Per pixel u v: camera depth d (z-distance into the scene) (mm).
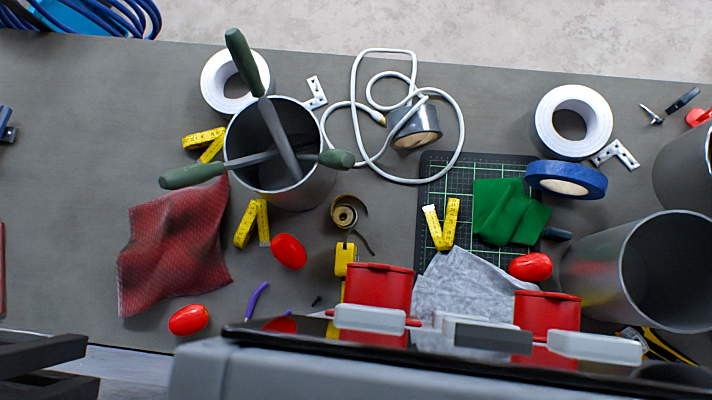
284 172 981
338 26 2064
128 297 943
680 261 789
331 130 990
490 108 973
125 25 1147
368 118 988
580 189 891
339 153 663
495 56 1995
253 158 826
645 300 884
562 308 513
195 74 1030
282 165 983
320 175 841
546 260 875
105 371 752
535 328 516
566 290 884
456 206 917
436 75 992
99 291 971
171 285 936
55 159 1022
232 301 949
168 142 1010
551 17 2004
